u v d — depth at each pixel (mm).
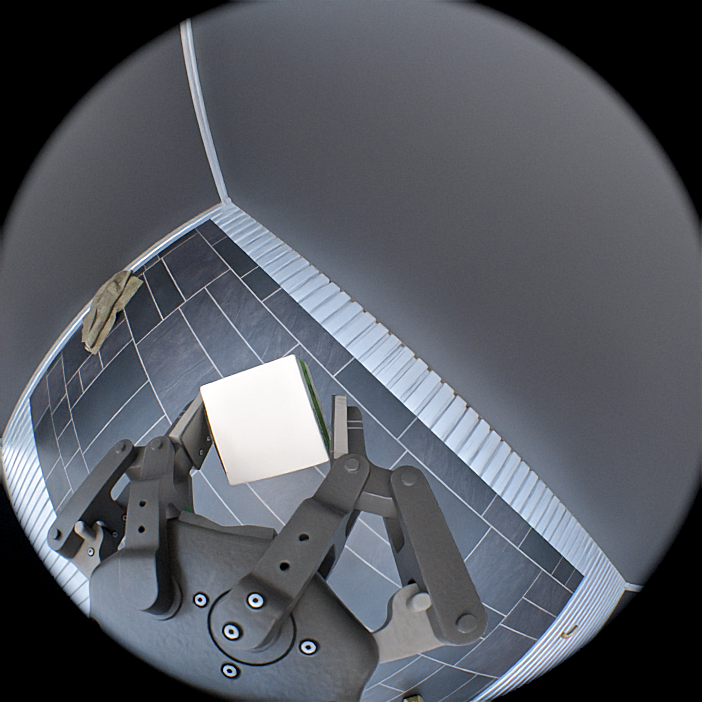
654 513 116
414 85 119
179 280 460
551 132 82
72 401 314
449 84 102
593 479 228
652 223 61
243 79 198
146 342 394
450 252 236
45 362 331
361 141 203
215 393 99
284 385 101
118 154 248
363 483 68
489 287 227
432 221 225
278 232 508
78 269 340
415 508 60
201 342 406
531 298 194
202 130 357
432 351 387
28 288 214
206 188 516
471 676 147
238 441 96
